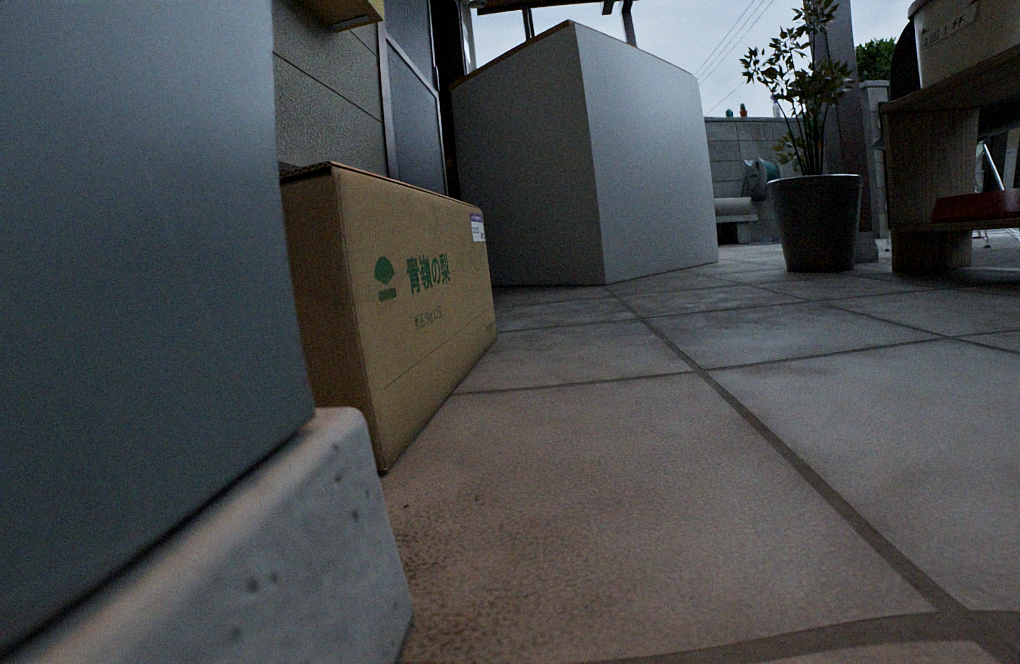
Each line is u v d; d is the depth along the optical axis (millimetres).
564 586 159
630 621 136
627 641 127
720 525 180
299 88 805
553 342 597
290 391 103
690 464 239
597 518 202
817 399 293
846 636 109
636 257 1342
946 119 848
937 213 801
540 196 1363
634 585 154
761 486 203
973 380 269
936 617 110
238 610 65
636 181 1328
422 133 1833
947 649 101
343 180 242
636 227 1336
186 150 70
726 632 122
